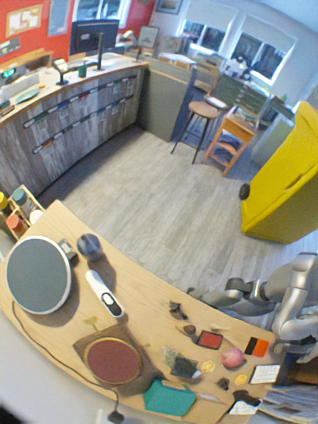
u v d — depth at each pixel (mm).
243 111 1797
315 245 1945
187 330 373
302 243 1889
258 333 450
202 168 2086
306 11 901
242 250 1613
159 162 1953
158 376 317
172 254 1423
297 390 543
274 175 1443
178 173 1936
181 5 2298
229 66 2826
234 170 2242
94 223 1380
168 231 1530
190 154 2170
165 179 1840
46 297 327
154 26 2970
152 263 1338
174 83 1562
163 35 3112
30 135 872
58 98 908
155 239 1458
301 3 762
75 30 683
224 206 1855
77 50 836
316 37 1527
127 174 1747
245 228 1669
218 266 1462
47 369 210
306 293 321
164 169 1914
